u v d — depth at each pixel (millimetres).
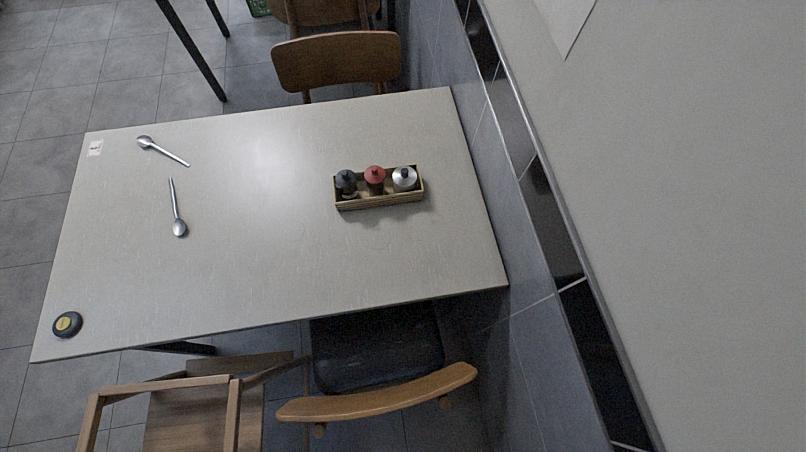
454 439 1389
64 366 1510
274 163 1047
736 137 312
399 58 1257
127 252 936
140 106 2099
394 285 894
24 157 1955
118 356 1525
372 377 1069
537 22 604
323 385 1064
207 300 882
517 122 720
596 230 529
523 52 668
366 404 775
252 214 979
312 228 960
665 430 450
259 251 934
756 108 293
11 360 1522
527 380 880
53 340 845
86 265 922
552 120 604
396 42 1207
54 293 892
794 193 276
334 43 1208
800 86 262
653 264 429
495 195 909
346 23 1711
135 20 2413
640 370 480
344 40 1203
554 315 686
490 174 922
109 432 1408
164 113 2076
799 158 269
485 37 819
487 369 1246
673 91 367
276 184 1018
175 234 948
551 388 749
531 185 700
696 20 332
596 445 605
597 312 544
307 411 753
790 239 283
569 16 515
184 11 2447
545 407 795
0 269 1691
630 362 497
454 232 952
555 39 557
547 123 621
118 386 817
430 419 1418
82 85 2172
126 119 2060
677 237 389
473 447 1378
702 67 333
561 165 597
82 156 1063
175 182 1023
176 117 2063
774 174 287
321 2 1379
